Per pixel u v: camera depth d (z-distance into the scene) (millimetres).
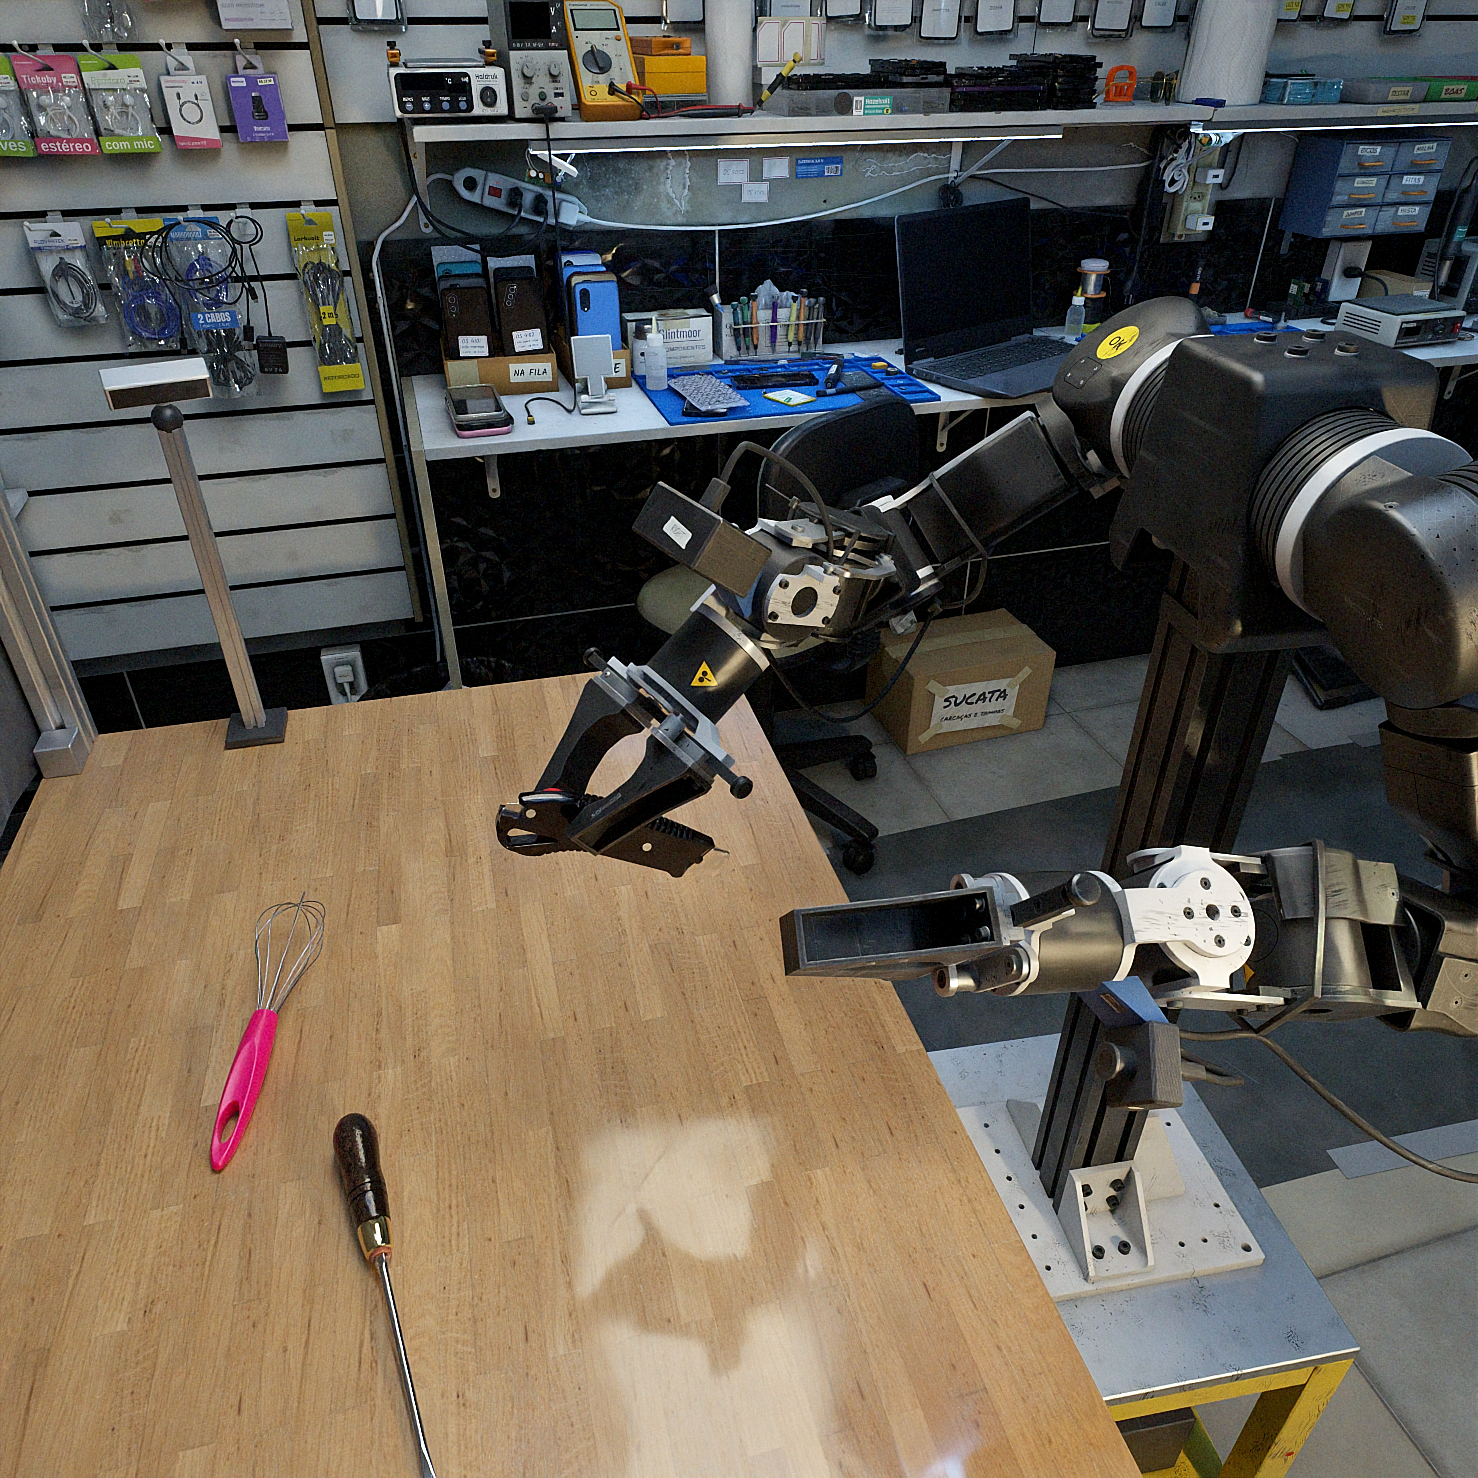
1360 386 576
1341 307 2211
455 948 956
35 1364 663
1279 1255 981
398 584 2115
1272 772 2423
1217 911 510
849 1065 850
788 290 2100
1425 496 490
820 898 1009
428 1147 789
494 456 1995
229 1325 682
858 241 2088
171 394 1026
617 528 2260
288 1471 614
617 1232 734
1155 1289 955
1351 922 537
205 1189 761
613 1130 801
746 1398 646
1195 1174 1038
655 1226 737
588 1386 652
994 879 494
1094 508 2572
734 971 933
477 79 1488
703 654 647
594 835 659
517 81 1505
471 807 1124
